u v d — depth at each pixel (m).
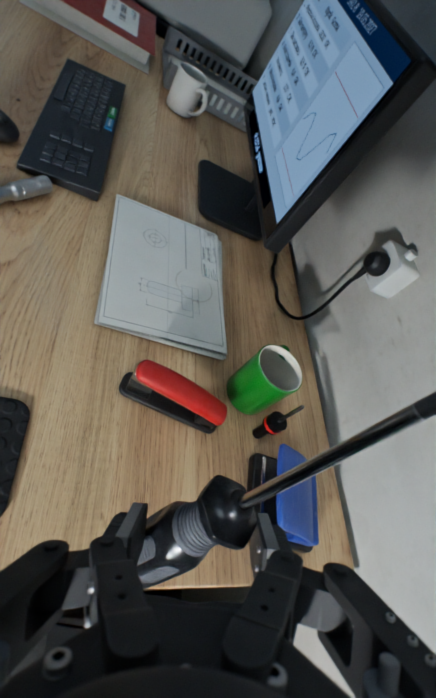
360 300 0.699
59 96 0.741
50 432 0.430
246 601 0.106
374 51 0.526
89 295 0.555
